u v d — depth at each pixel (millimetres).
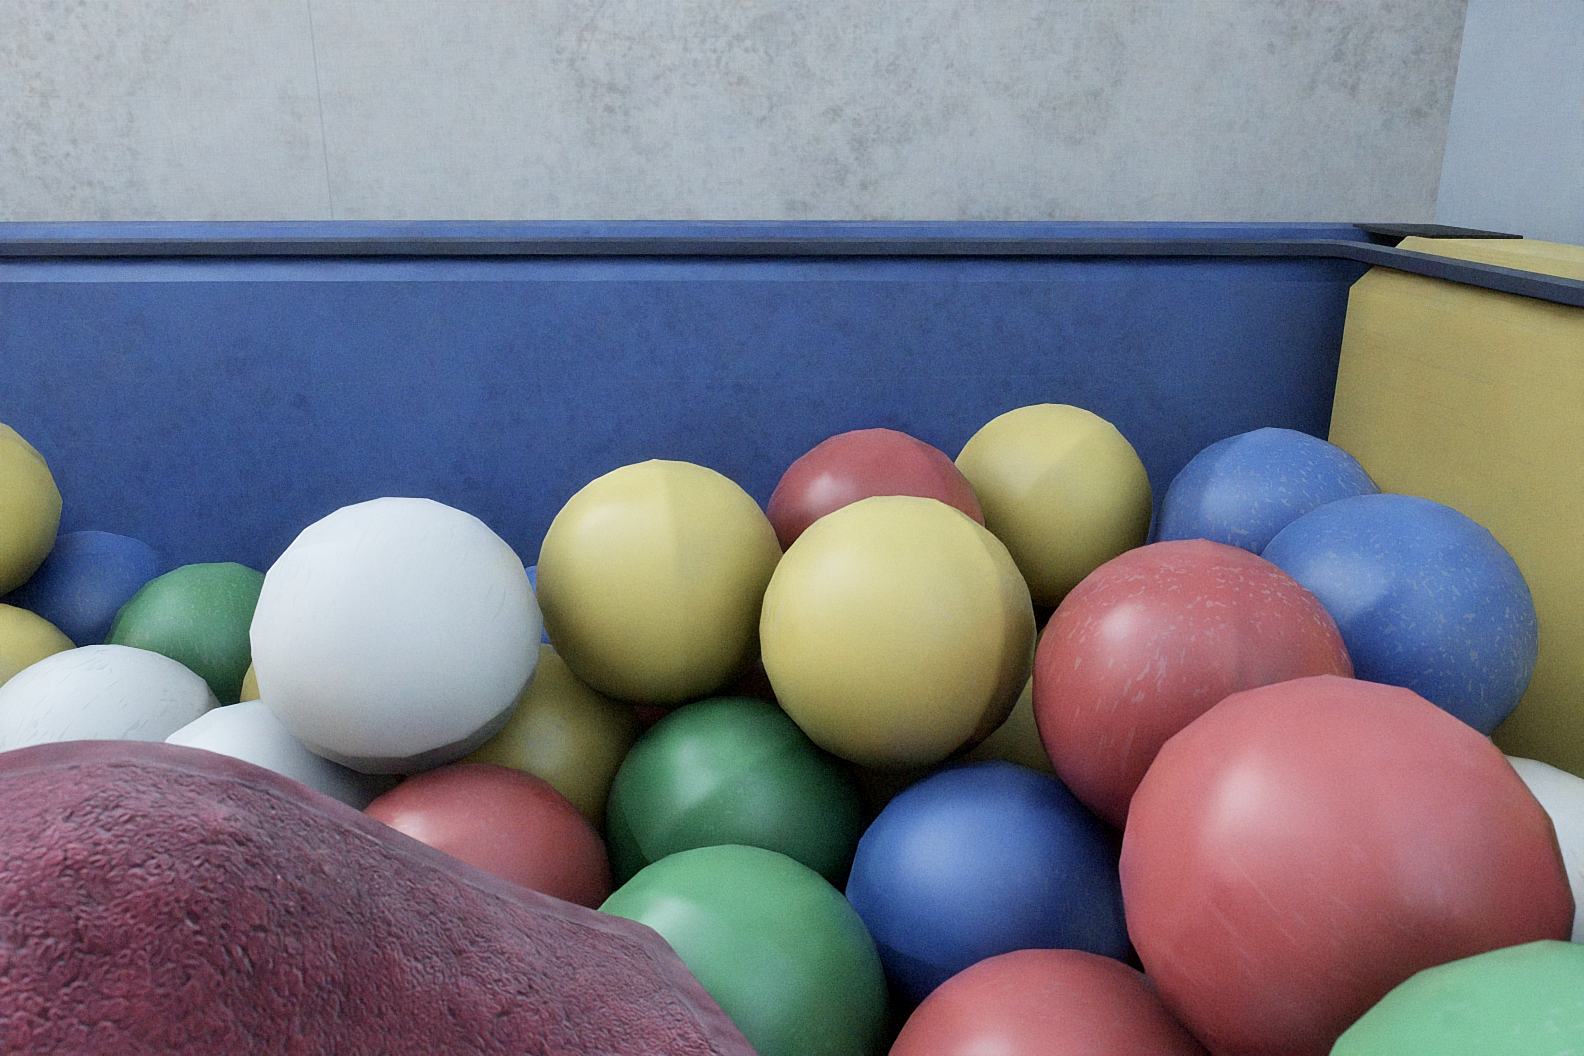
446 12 581
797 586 299
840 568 293
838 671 288
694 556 323
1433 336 447
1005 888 269
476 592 296
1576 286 374
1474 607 288
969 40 591
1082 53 594
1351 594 296
